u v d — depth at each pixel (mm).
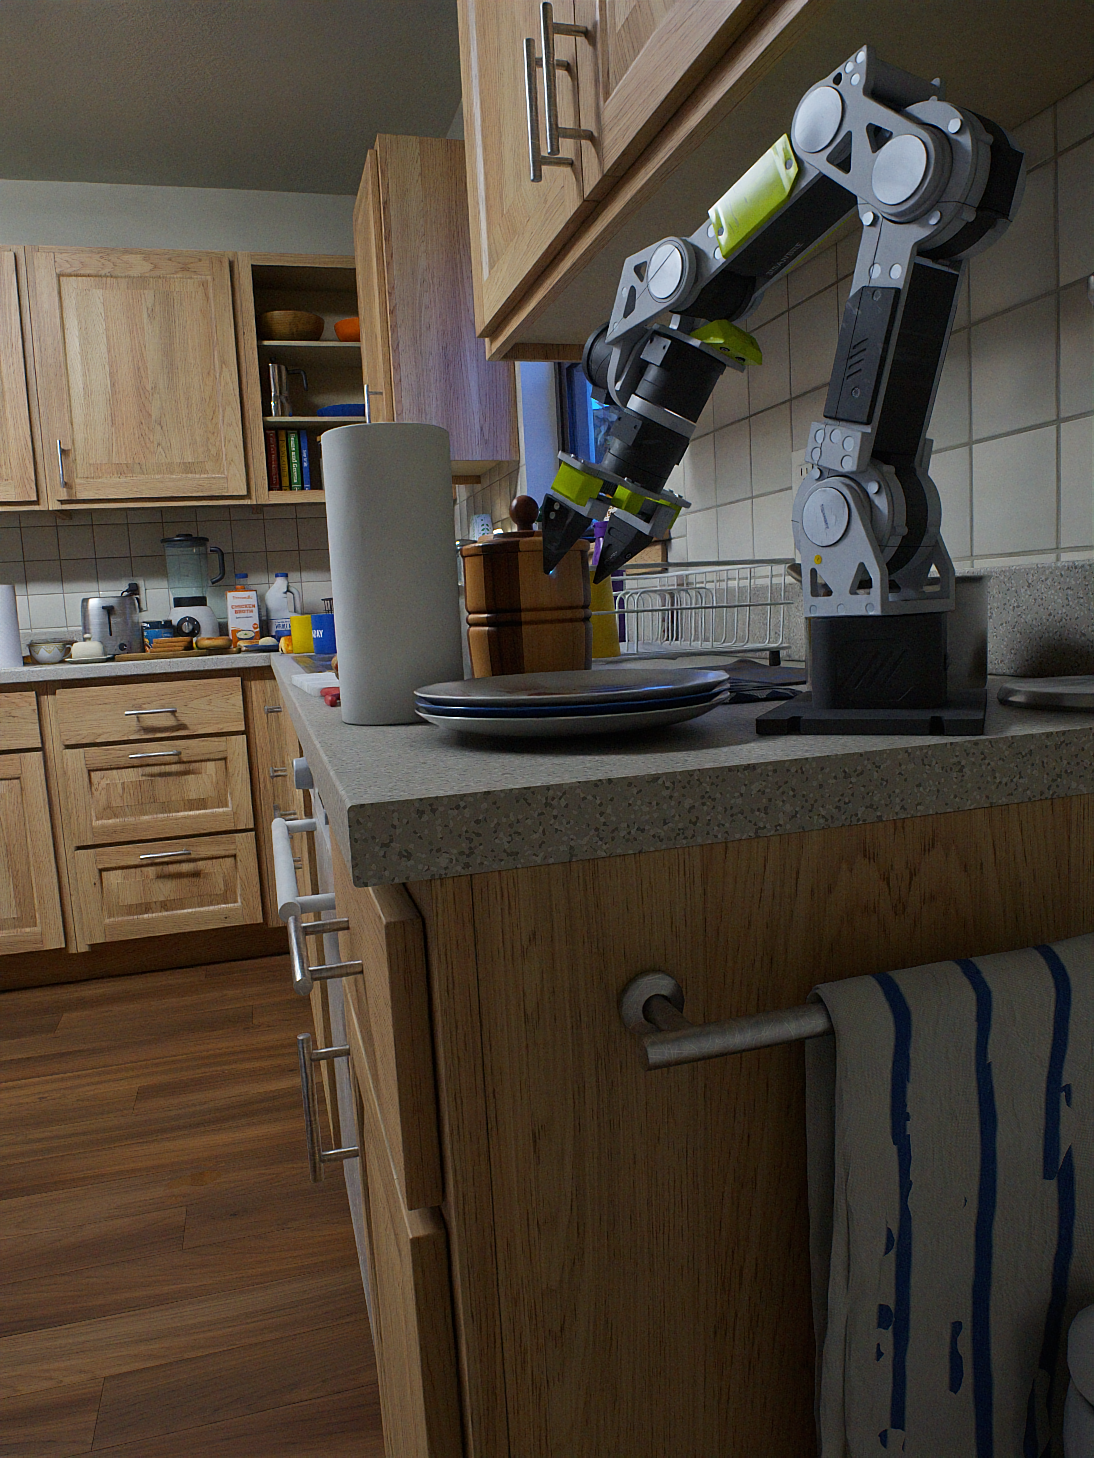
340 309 3338
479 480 2867
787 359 1229
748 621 1243
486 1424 487
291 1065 2220
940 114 534
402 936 476
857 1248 458
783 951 508
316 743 669
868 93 562
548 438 2418
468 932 458
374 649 744
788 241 669
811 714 600
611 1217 495
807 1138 479
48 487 2873
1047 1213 488
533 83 958
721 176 913
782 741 559
